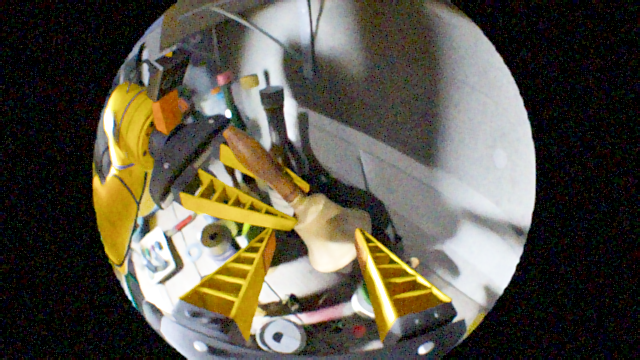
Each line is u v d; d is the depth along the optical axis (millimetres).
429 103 212
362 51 242
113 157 179
